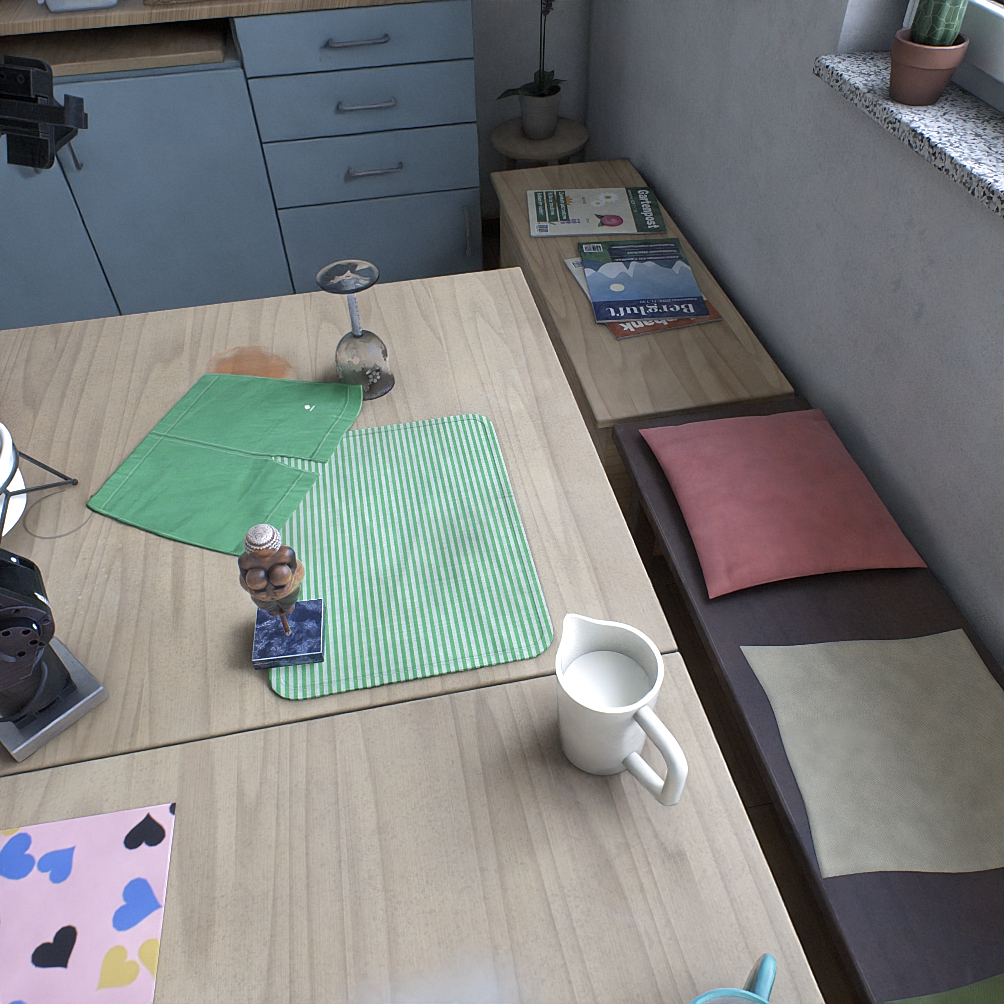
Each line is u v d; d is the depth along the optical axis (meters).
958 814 0.957
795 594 1.183
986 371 1.068
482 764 0.697
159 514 0.904
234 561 0.858
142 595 0.830
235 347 1.124
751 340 1.614
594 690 0.659
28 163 0.516
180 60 1.909
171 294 2.281
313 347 1.120
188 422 1.012
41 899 0.627
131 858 0.647
